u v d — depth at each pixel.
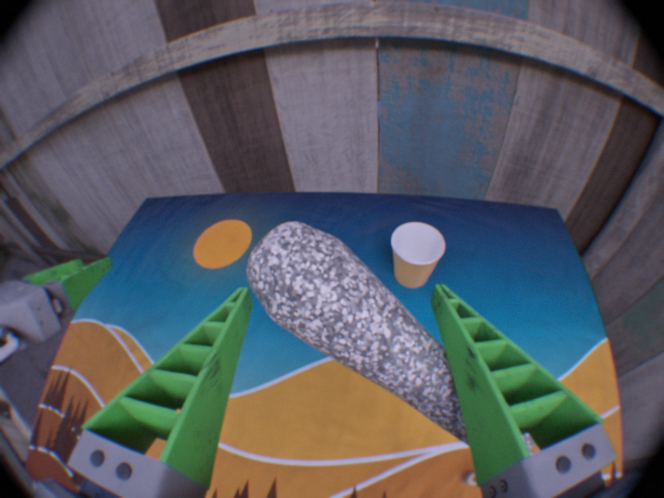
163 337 0.466
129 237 0.676
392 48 0.446
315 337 0.091
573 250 0.479
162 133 0.679
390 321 0.089
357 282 0.091
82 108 0.548
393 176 0.706
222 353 0.078
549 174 0.575
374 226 0.590
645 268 0.453
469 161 0.619
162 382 0.065
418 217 0.594
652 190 0.369
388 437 0.328
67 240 1.391
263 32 0.413
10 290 0.118
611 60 0.252
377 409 0.358
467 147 0.590
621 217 0.506
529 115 0.474
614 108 0.355
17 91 0.478
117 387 0.396
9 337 0.088
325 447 0.329
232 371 0.085
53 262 1.881
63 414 0.342
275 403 0.378
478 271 0.486
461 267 0.497
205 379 0.065
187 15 0.408
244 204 0.691
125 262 0.612
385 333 0.088
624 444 0.342
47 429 0.309
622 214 0.500
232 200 0.709
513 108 0.476
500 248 0.513
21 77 0.435
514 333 0.395
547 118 0.462
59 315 0.143
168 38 0.450
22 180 0.929
